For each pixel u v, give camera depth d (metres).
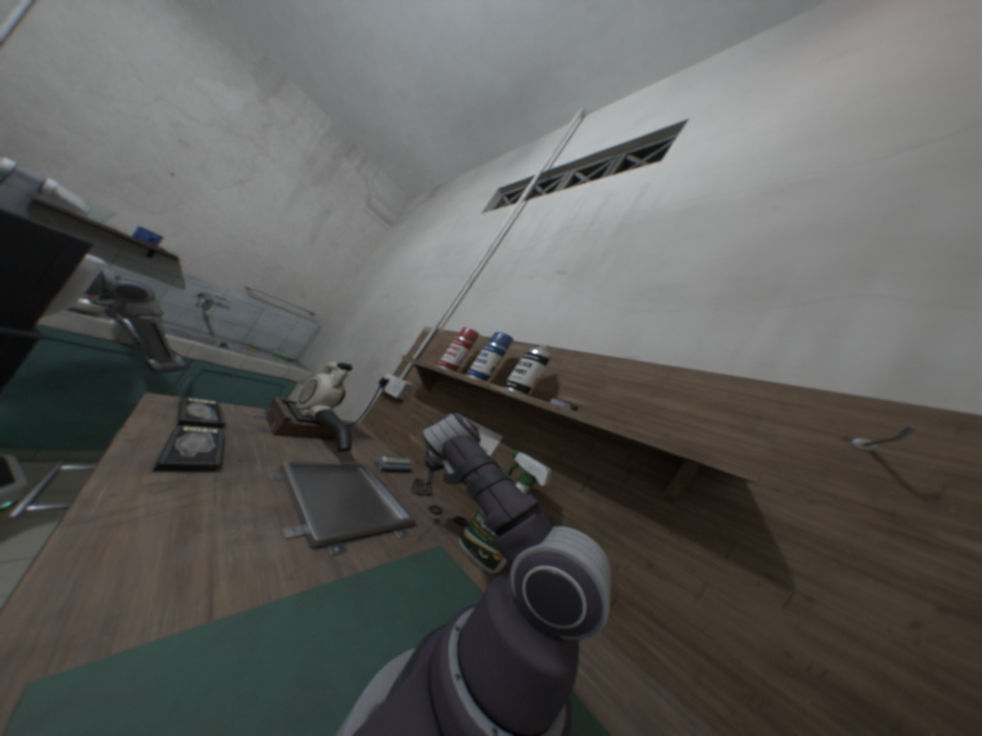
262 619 0.276
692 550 0.420
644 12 0.824
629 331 0.644
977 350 0.355
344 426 0.671
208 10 1.251
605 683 0.352
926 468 0.332
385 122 1.549
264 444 0.650
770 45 0.747
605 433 0.564
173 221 1.435
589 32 0.907
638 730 0.308
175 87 1.276
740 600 0.373
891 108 0.522
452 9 0.975
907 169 0.471
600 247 0.804
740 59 0.788
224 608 0.276
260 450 0.615
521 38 0.984
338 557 0.395
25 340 0.654
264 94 1.461
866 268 0.450
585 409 0.610
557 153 1.160
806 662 0.325
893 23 0.583
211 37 1.284
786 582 0.357
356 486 0.607
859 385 0.402
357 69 1.311
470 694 0.173
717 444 0.454
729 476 0.430
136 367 1.200
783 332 0.478
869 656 0.304
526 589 0.180
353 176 1.868
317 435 0.797
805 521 0.368
